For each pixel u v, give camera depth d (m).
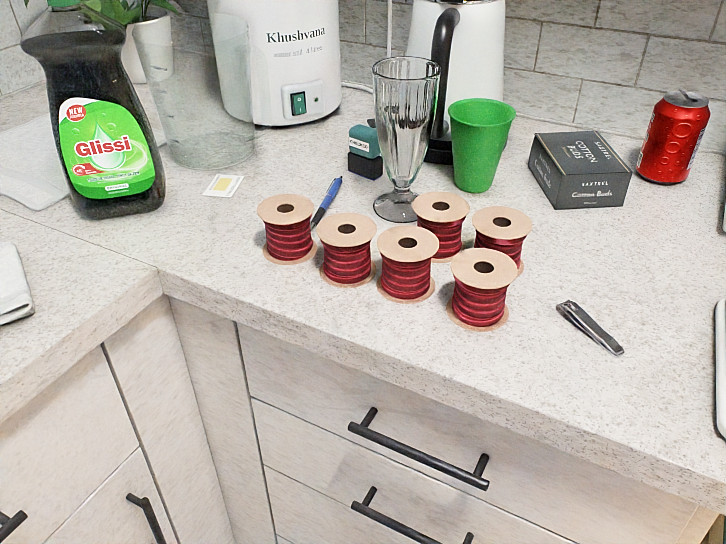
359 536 0.851
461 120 0.791
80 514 0.714
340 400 0.685
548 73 0.937
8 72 1.064
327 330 0.593
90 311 0.618
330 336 0.594
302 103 0.920
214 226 0.741
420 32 0.798
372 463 0.727
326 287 0.646
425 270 0.615
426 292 0.636
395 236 0.623
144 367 0.738
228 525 1.058
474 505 0.673
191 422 0.863
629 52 0.867
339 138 0.934
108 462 0.730
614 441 0.490
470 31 0.772
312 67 0.909
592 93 0.922
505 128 0.737
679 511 0.529
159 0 1.066
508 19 0.921
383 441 0.625
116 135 0.699
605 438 0.493
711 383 0.537
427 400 0.610
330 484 0.807
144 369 0.739
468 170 0.774
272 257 0.689
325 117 0.997
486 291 0.563
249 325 0.651
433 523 0.736
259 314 0.631
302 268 0.673
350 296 0.634
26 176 0.834
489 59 0.802
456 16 0.741
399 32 1.016
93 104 0.672
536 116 0.983
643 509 0.548
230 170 0.855
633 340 0.580
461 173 0.785
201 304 0.674
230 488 0.977
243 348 0.723
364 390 0.653
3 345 0.581
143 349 0.727
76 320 0.608
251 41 0.869
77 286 0.651
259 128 0.965
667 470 0.481
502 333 0.588
